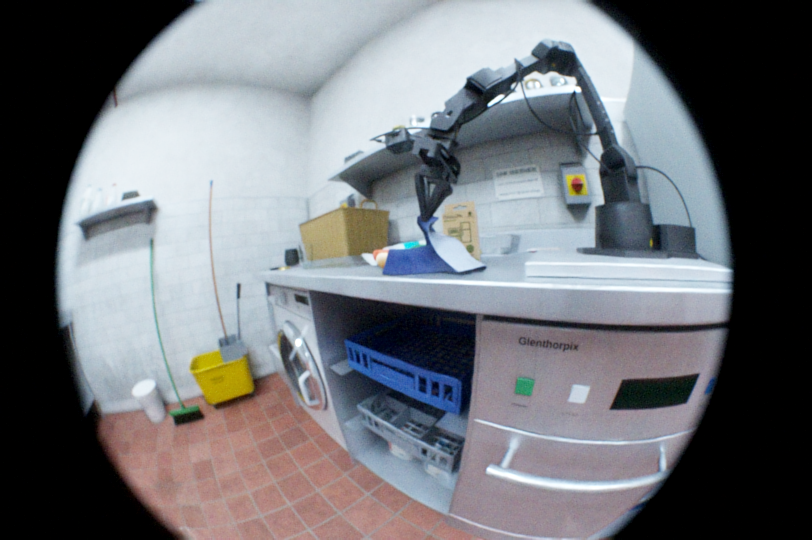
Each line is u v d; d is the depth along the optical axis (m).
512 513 0.201
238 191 1.299
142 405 0.450
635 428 0.082
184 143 0.833
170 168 0.799
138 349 0.641
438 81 0.763
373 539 0.319
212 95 0.859
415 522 0.398
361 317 0.762
